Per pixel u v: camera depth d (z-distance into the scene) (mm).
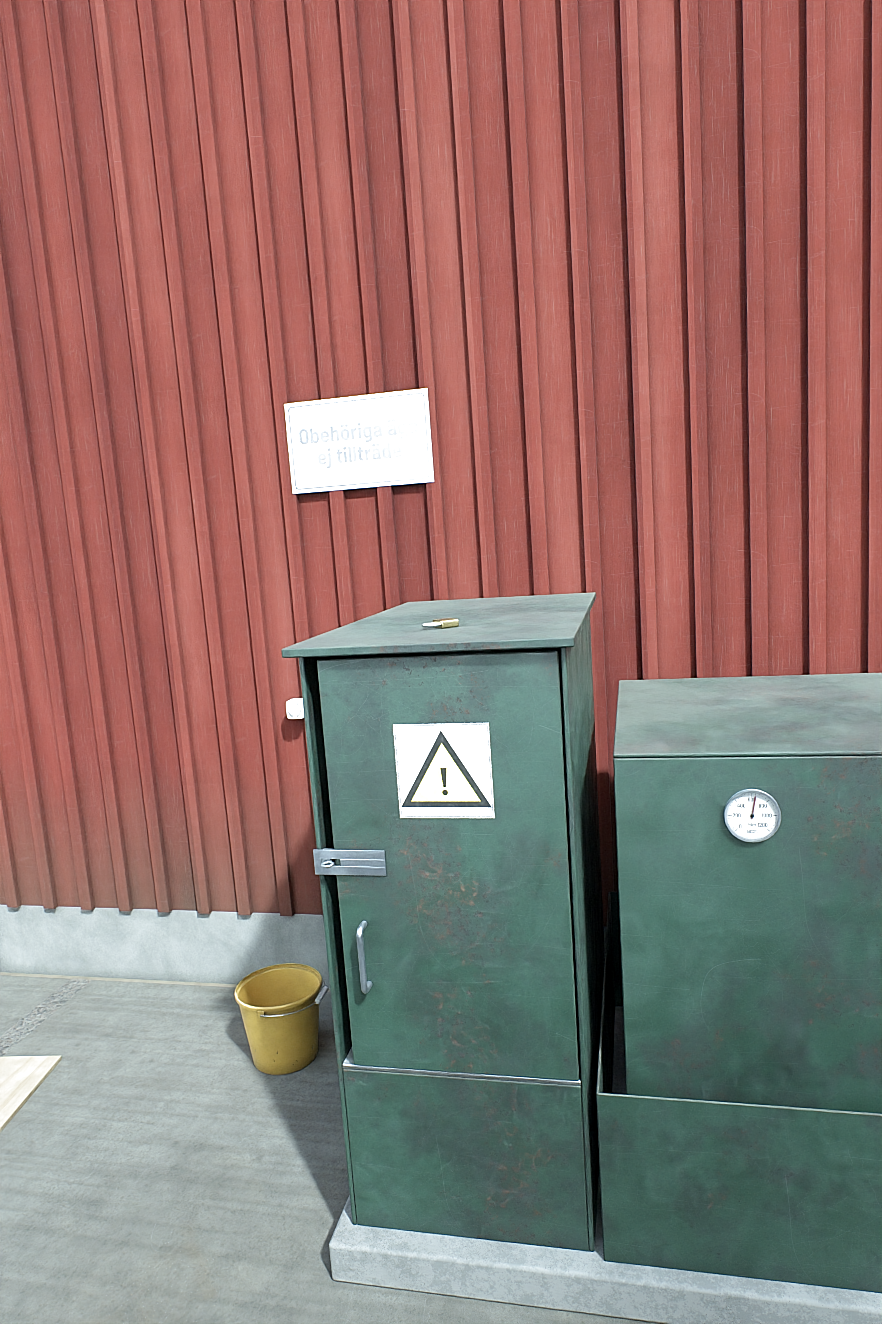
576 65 2563
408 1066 1897
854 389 2565
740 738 1823
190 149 2868
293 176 2811
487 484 2819
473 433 2823
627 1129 1805
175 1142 2485
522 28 2597
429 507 2872
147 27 2812
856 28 2417
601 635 2820
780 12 2450
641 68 2547
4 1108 2670
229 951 3340
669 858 1784
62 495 3174
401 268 2786
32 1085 2777
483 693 1724
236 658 3133
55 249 3025
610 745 2894
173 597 3130
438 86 2673
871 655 2656
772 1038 1799
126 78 2874
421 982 1857
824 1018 1769
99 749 3292
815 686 2296
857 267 2512
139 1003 3266
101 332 3039
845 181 2483
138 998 3303
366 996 1891
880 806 1679
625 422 2717
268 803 3201
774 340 2590
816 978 1760
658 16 2516
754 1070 1819
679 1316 1805
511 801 1748
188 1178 2339
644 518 2732
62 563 3220
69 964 3511
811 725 1890
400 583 2957
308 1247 2083
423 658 1738
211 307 2940
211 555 3068
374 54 2698
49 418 3135
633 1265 1853
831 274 2529
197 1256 2079
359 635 1916
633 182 2582
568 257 2674
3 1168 2427
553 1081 1845
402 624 2087
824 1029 1773
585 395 2709
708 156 2547
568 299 2694
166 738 3247
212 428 3010
